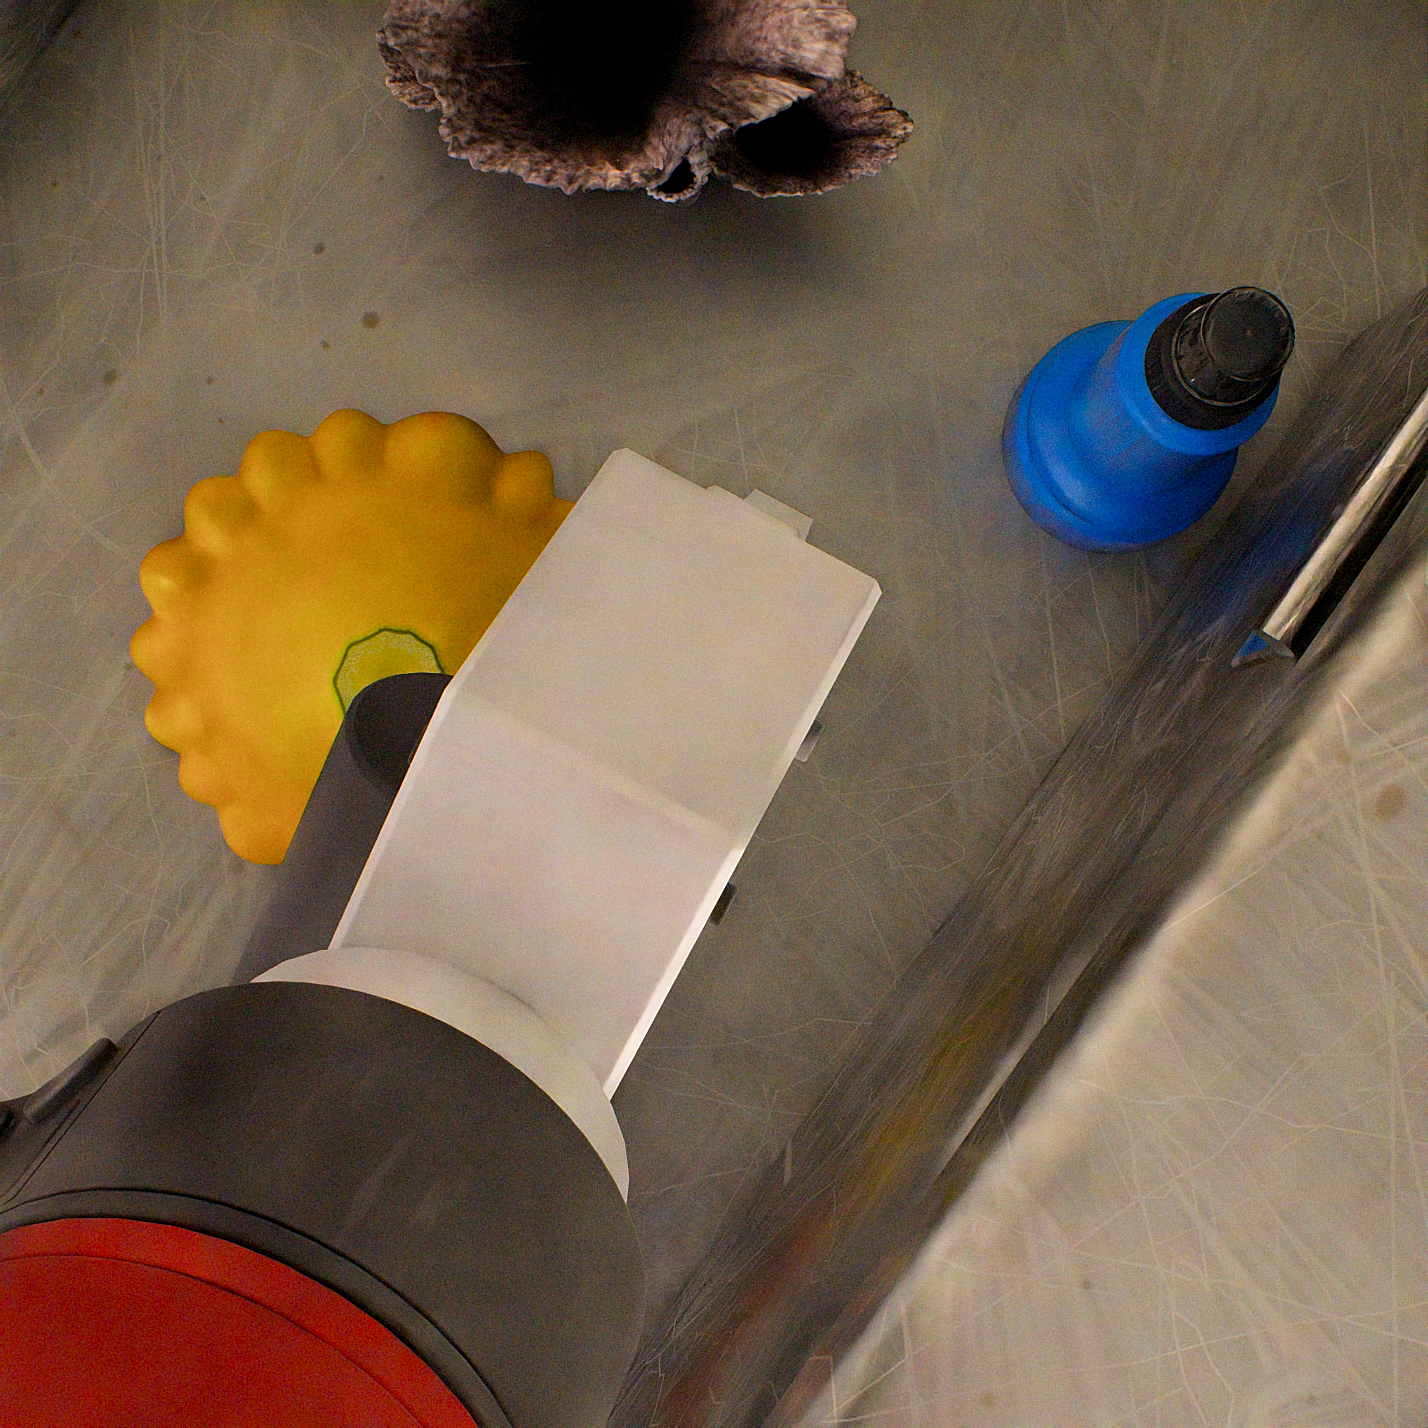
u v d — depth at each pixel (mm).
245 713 717
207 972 759
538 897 473
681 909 468
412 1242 429
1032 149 770
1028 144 770
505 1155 448
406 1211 431
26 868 757
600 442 764
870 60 768
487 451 726
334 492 718
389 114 761
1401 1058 513
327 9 760
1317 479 666
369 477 720
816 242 767
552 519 730
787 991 767
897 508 768
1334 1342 512
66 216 757
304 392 760
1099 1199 510
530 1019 481
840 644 500
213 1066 446
